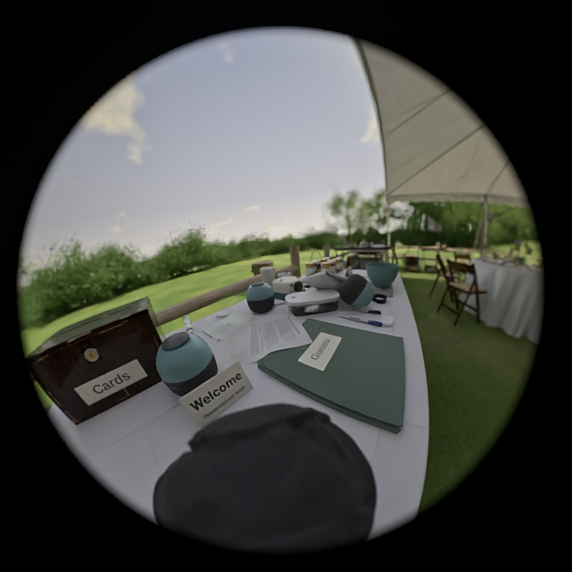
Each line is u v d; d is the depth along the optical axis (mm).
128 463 70
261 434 59
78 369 109
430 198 2474
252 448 51
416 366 205
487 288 840
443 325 1109
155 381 233
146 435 123
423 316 1404
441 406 457
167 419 162
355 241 23802
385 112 696
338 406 172
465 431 251
